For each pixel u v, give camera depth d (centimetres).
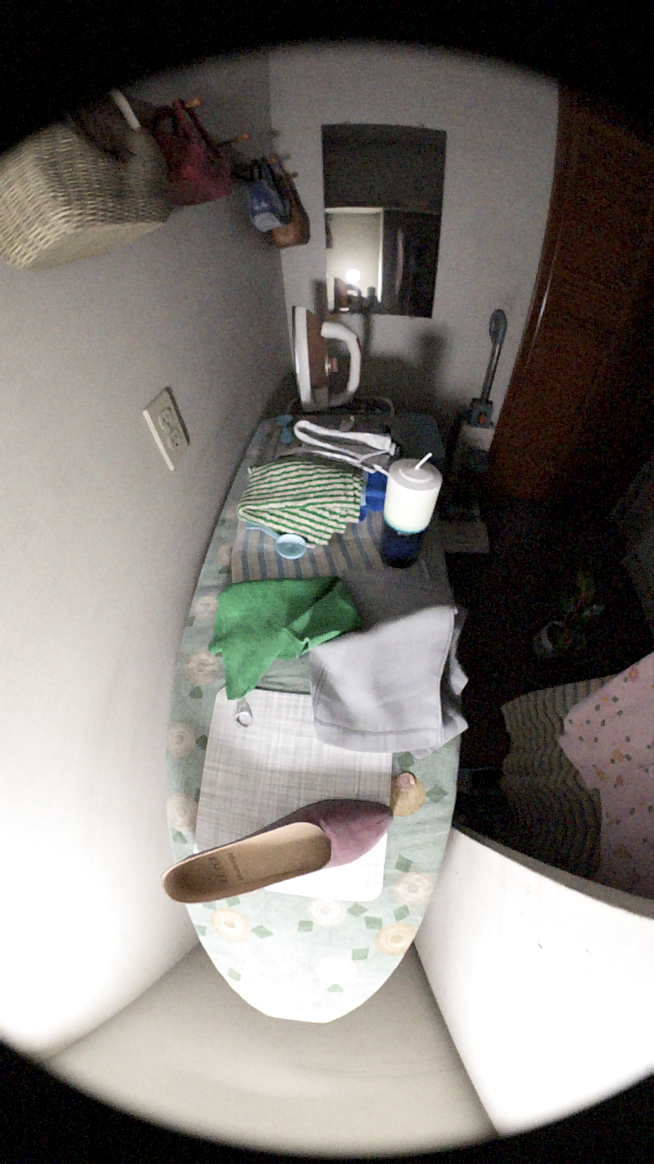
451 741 31.7
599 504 168.8
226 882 21.1
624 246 37.0
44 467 18.8
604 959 5.0
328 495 41.9
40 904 10.0
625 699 21.8
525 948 11.3
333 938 20.3
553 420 126.1
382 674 33.3
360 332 96.6
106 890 19.3
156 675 40.2
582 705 27.3
